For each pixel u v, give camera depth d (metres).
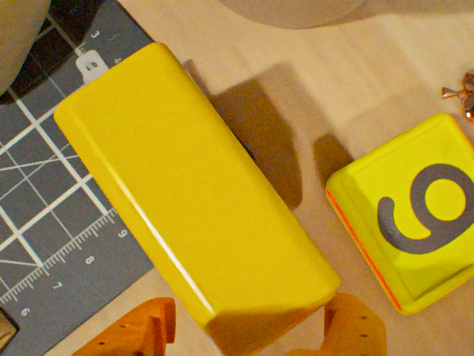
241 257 0.158
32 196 0.222
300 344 0.213
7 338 0.207
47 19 0.239
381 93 0.234
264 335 0.155
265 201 0.161
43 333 0.211
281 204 0.163
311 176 0.227
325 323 0.178
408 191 0.213
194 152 0.163
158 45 0.168
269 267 0.158
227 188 0.161
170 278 0.159
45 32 0.238
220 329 0.156
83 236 0.219
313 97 0.234
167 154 0.162
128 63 0.166
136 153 0.162
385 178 0.214
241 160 0.164
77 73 0.234
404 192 0.212
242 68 0.237
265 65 0.237
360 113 0.232
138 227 0.160
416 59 0.238
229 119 0.232
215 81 0.236
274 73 0.236
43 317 0.212
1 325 0.206
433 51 0.238
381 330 0.154
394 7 0.243
